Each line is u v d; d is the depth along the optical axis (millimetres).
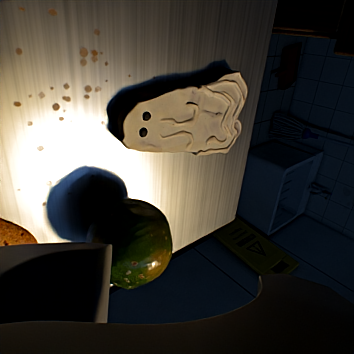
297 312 55
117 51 154
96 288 101
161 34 167
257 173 1879
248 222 2051
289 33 379
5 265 64
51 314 81
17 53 125
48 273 78
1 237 147
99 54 148
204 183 251
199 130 203
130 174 193
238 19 200
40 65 133
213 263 1746
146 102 165
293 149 2009
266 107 1923
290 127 1992
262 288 67
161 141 184
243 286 1608
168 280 1617
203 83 192
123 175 190
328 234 2049
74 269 88
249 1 200
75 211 177
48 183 158
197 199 253
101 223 163
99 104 159
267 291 65
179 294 1539
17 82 130
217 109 207
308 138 2074
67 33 135
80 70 146
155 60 171
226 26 196
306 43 1918
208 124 207
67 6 131
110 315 1410
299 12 338
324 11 318
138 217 160
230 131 227
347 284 1658
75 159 163
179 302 1496
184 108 186
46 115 144
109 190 187
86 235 173
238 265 1744
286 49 1763
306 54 1936
